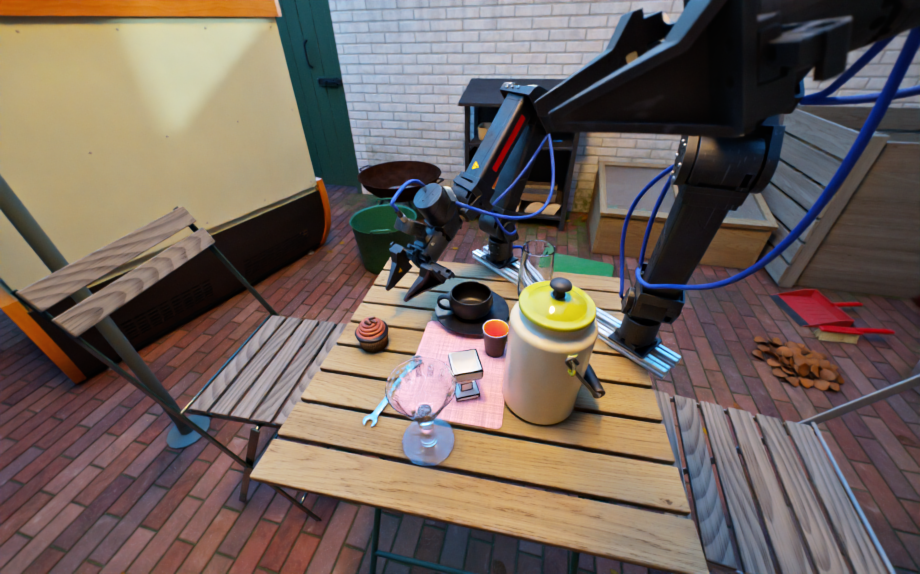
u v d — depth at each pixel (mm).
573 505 470
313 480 503
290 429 568
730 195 396
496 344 650
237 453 1262
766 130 379
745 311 1818
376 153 2949
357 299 1969
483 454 529
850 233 1773
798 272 1908
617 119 184
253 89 1648
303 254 2366
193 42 1408
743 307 1843
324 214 2226
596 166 2583
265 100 1708
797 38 126
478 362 578
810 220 291
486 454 528
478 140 2420
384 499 481
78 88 1181
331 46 2572
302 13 2521
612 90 177
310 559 1007
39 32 1080
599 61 232
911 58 219
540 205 2530
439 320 744
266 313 1882
